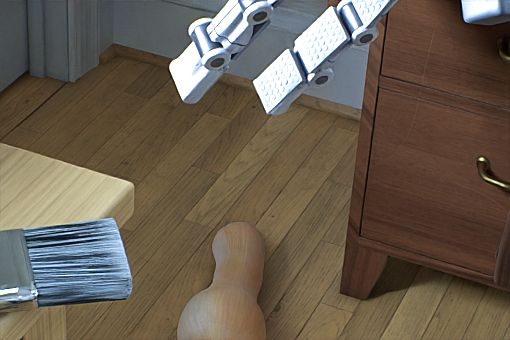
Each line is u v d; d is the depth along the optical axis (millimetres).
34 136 2455
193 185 2357
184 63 758
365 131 1956
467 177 1929
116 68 2671
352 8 775
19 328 899
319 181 2390
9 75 2562
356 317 2093
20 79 2616
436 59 1847
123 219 1013
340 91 2559
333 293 2138
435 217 1988
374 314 2102
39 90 2587
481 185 1926
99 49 2665
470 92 1853
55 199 989
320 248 2232
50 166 1024
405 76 1881
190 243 2222
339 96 2566
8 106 2533
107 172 2374
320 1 2491
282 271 2176
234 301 1911
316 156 2455
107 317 2058
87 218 973
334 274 2178
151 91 2607
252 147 2467
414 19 1828
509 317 2115
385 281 2171
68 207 982
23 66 2604
